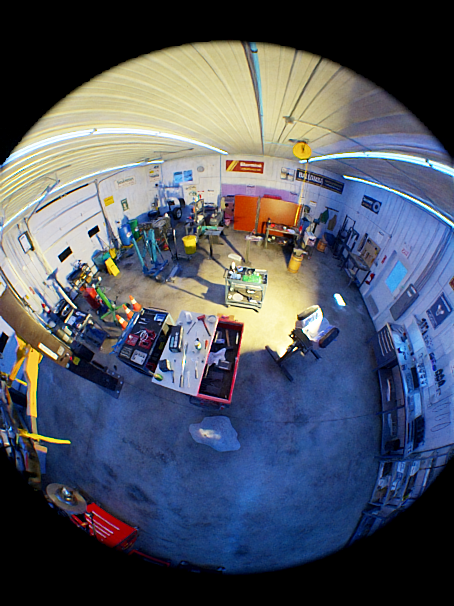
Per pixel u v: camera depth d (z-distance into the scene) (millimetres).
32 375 541
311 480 1200
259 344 3017
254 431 1959
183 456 1620
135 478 1138
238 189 5809
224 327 2125
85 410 1755
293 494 1061
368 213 3339
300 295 3938
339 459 1359
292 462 1523
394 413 1479
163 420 2001
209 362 1770
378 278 3317
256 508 935
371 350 2785
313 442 1716
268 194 5641
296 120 704
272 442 1813
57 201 1864
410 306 1941
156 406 2147
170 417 2052
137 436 1722
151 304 3632
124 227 5064
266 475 1409
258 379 2559
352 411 1954
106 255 4254
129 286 4077
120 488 864
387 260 2782
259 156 4324
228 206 6068
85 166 1195
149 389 2333
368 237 3602
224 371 1740
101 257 4049
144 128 788
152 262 4182
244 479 1380
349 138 637
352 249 4355
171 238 6081
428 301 1356
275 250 5455
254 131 1435
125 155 1811
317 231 6497
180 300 3732
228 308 3598
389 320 2678
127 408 2027
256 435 1911
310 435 1814
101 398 2028
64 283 3204
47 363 2109
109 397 2085
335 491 864
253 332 3196
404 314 2134
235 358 1673
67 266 3197
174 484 1226
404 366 1486
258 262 4857
